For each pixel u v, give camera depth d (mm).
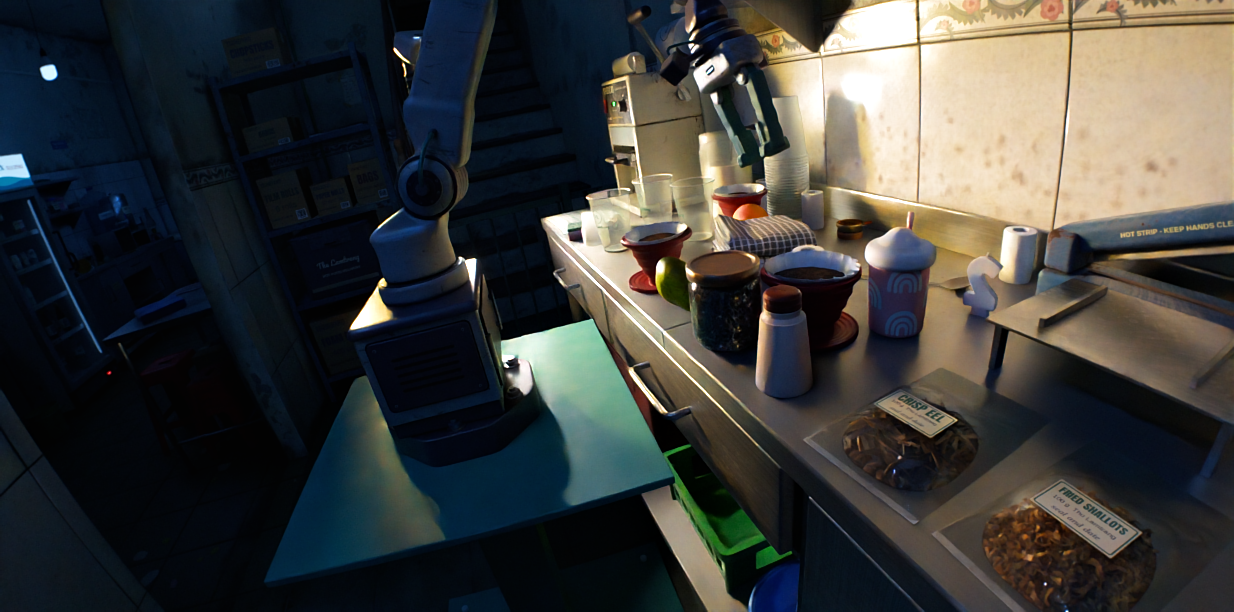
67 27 3623
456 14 518
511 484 595
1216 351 333
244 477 1937
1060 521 267
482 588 1312
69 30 3703
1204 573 233
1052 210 611
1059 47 534
